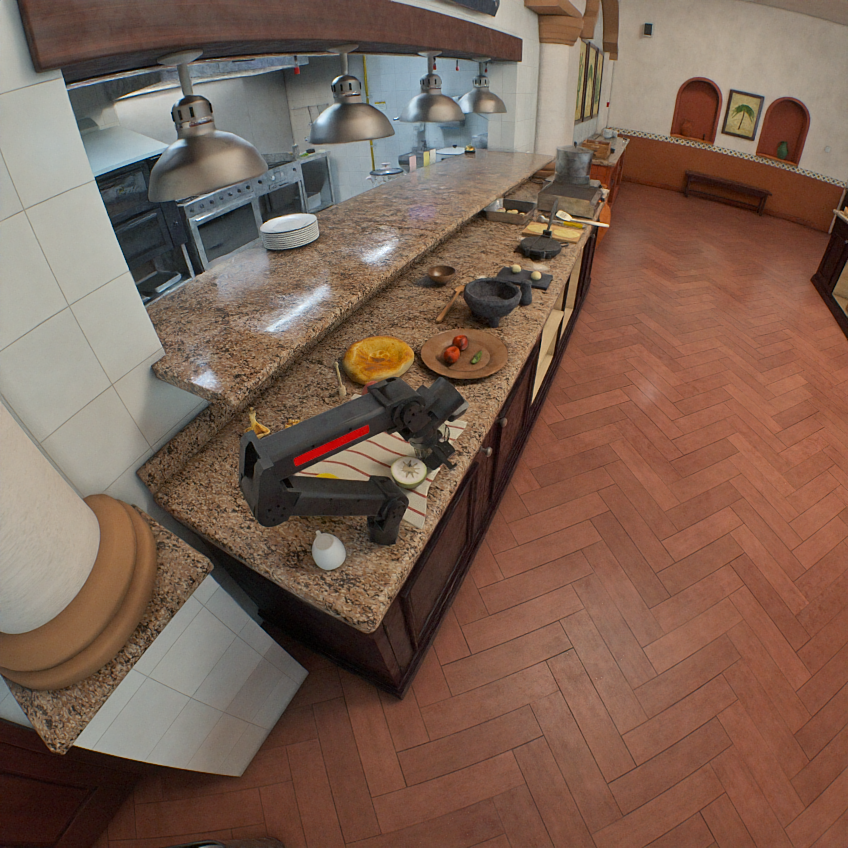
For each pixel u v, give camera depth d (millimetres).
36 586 534
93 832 859
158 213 3149
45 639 549
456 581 1599
